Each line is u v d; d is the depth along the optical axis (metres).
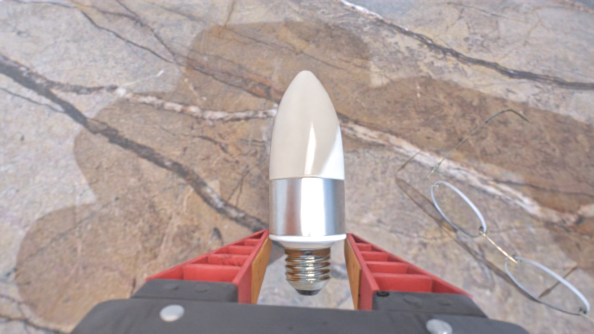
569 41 0.384
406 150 0.305
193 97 0.343
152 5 0.430
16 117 0.331
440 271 0.247
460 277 0.244
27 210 0.277
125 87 0.352
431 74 0.357
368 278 0.124
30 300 0.239
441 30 0.397
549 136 0.312
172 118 0.328
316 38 0.391
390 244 0.258
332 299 0.237
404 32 0.396
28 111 0.335
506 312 0.231
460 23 0.404
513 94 0.341
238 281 0.117
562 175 0.289
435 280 0.126
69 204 0.279
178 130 0.320
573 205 0.274
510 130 0.316
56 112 0.334
